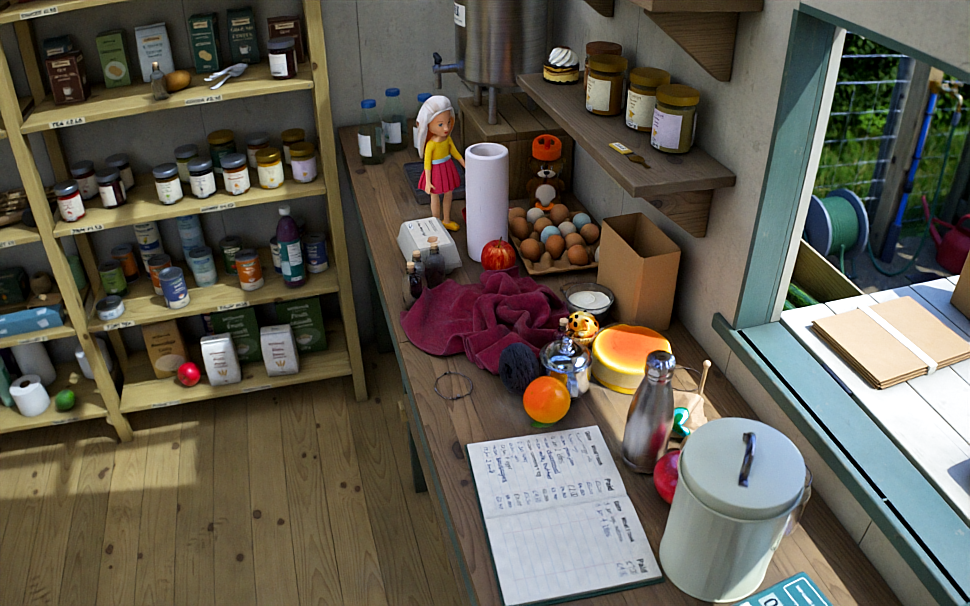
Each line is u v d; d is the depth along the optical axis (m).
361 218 1.818
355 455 2.336
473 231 1.565
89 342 2.098
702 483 0.824
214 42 1.938
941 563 0.825
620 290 1.378
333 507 2.156
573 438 1.151
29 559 1.922
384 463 2.310
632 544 0.978
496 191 1.503
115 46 1.857
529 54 1.687
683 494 0.866
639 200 1.521
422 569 1.979
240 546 2.021
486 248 1.527
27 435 2.353
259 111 2.189
